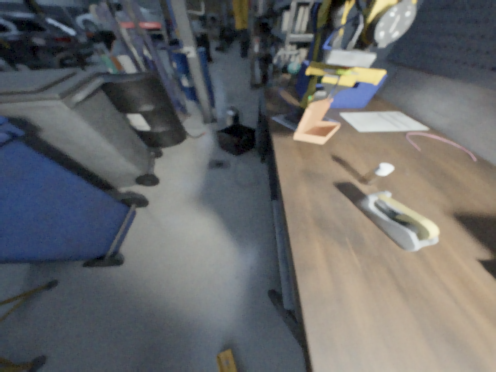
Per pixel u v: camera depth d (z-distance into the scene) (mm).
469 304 248
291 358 744
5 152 571
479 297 254
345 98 758
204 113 2328
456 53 571
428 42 662
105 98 1117
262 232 1187
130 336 799
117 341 787
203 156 1857
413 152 531
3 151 566
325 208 375
